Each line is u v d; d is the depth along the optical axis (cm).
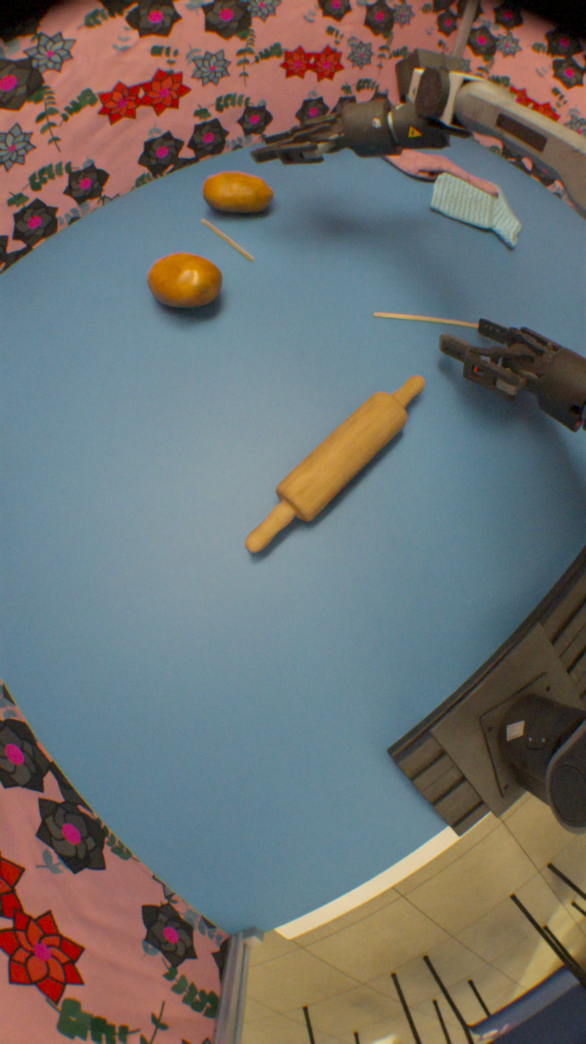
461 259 39.8
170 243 39.7
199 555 34.5
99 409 36.3
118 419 36.2
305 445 35.8
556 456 36.1
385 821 31.4
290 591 34.2
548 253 41.2
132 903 24.2
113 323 37.8
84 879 22.4
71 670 33.1
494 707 28.2
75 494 35.2
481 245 40.5
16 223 33.8
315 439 35.9
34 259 40.2
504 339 34.5
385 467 35.6
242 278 38.6
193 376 36.7
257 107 35.4
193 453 35.7
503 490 35.5
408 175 43.1
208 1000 17.9
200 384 36.6
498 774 27.1
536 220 42.7
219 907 29.8
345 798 31.8
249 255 38.5
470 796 27.9
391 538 34.8
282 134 26.8
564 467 35.9
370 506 35.1
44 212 35.6
